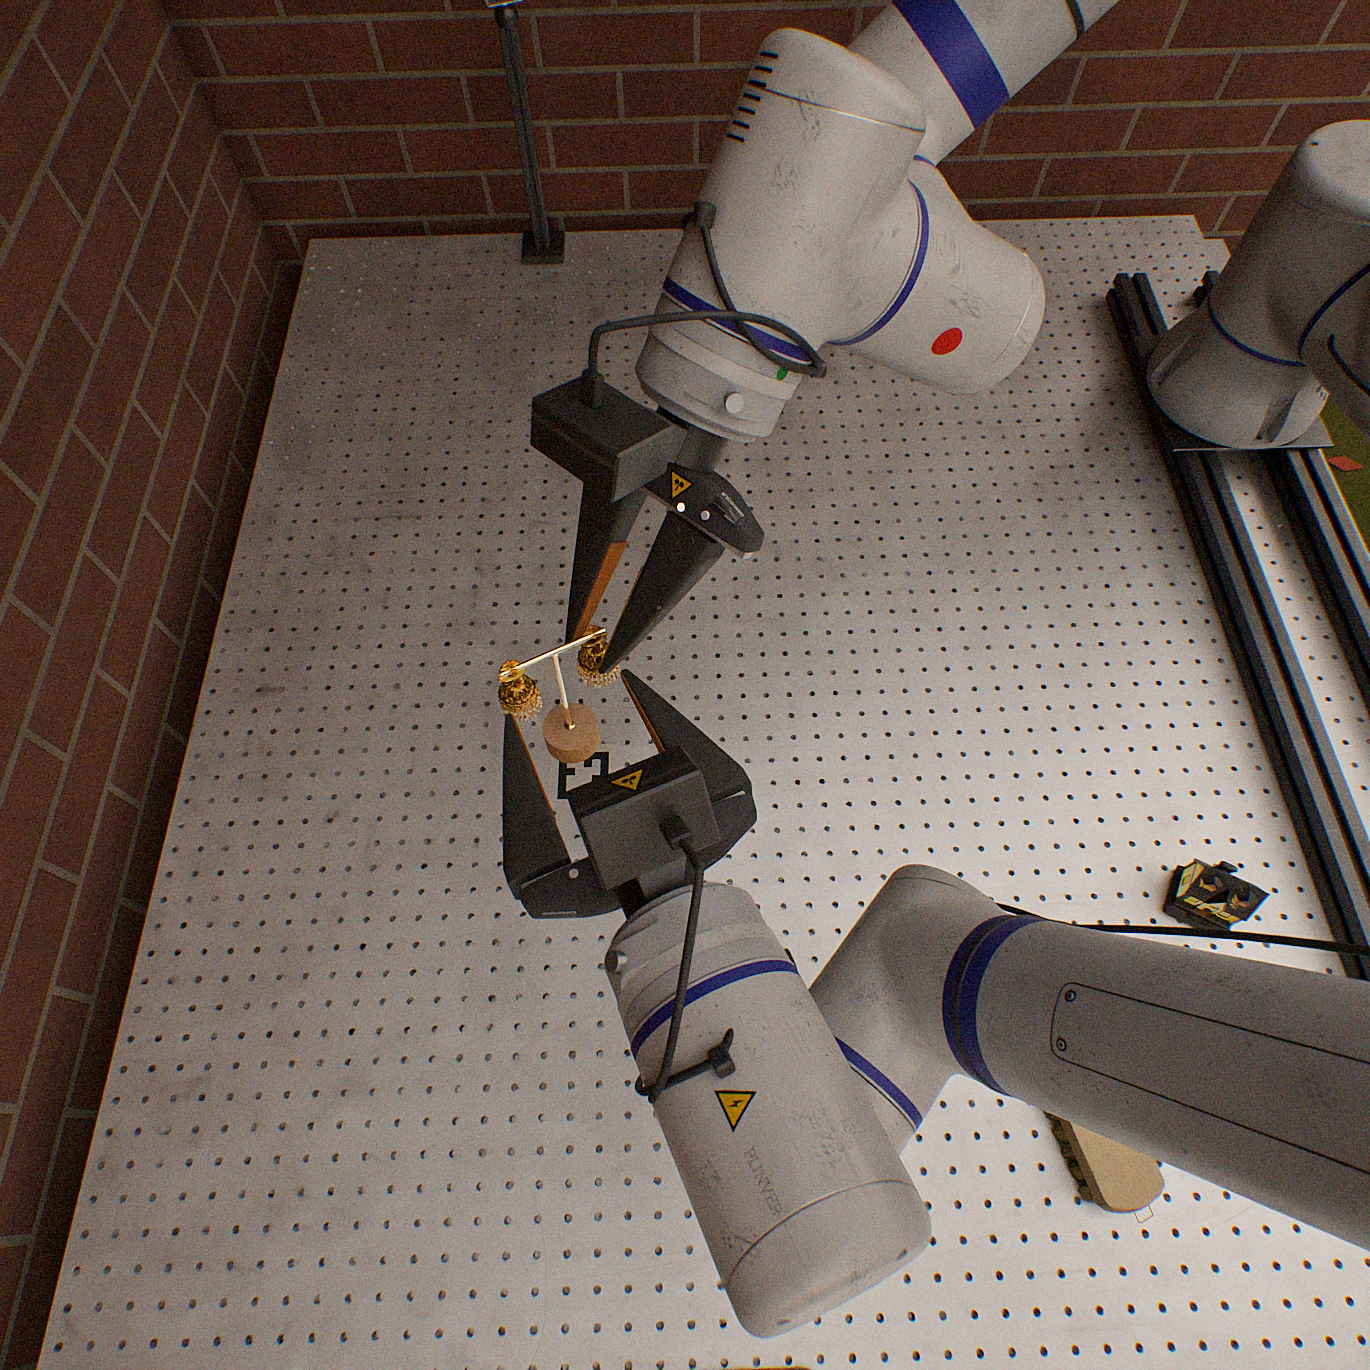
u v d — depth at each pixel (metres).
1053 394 1.175
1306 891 0.874
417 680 0.989
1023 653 0.998
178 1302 0.728
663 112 1.227
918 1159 0.771
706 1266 0.737
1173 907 0.857
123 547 0.979
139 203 1.032
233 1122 0.789
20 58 0.846
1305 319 0.901
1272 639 0.962
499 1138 0.781
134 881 0.977
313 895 0.880
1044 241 1.314
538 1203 0.758
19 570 0.821
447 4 1.104
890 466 1.122
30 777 0.826
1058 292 1.264
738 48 1.160
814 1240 0.381
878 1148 0.416
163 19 1.097
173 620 1.072
